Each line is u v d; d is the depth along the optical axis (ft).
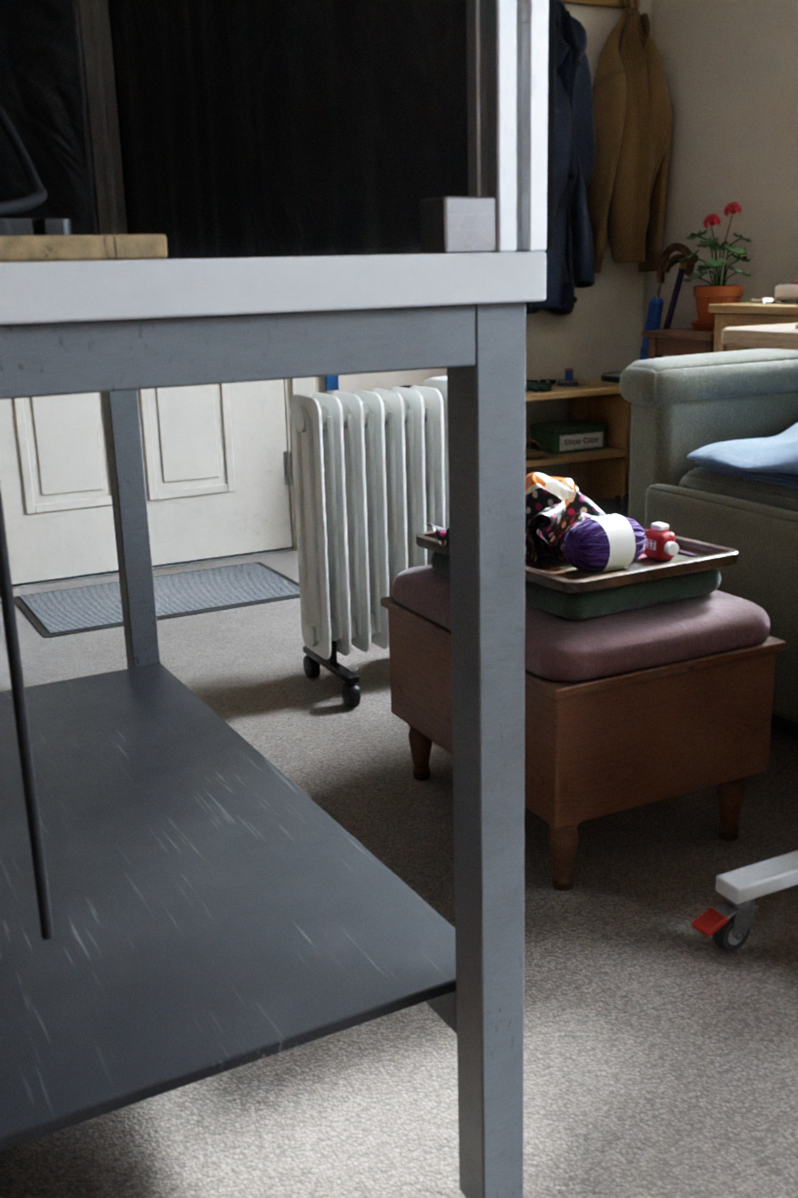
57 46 5.297
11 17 5.183
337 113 3.490
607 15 11.866
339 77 3.450
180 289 2.298
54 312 2.196
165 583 10.473
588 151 11.806
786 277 10.984
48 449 10.354
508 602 2.887
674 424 6.921
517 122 2.598
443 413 7.519
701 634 5.105
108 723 5.198
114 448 5.639
